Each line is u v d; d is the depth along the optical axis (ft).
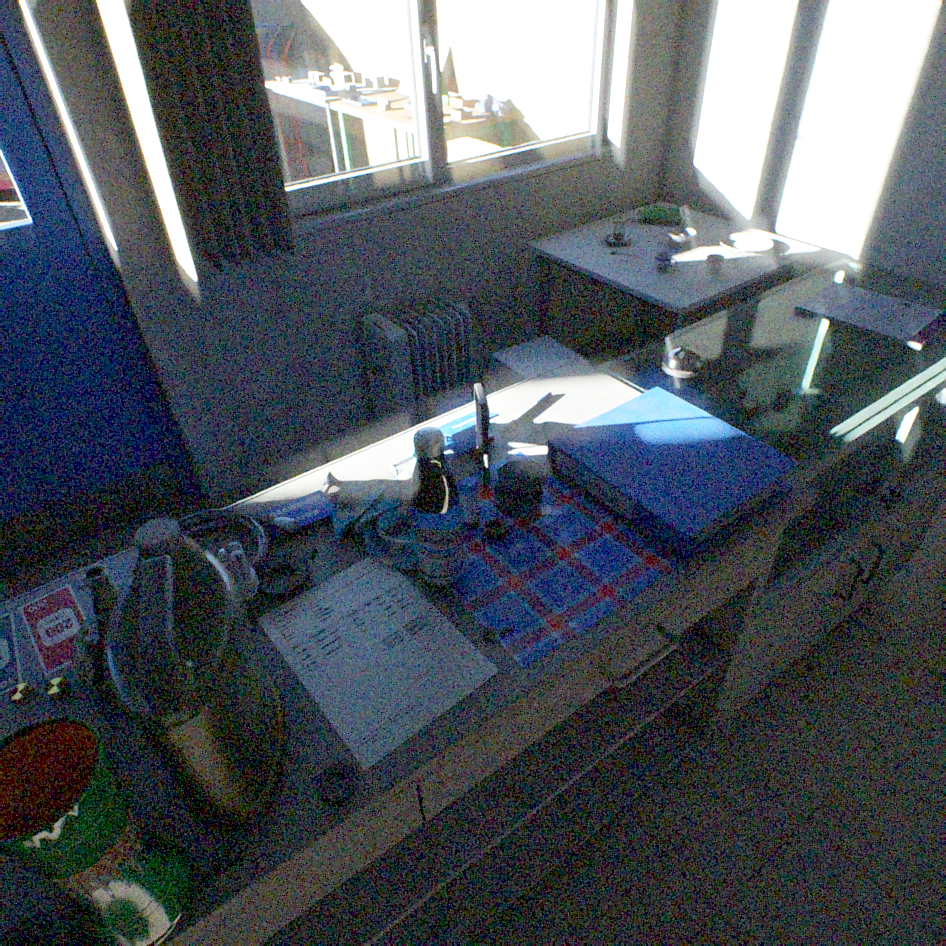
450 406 9.097
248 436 8.238
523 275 9.611
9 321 6.604
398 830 2.921
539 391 4.714
